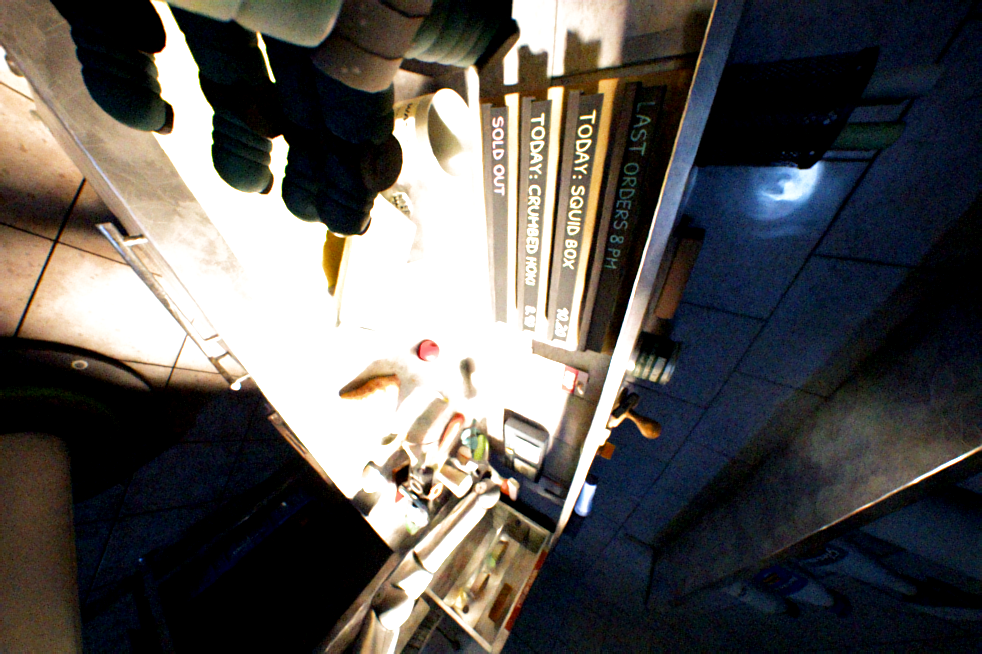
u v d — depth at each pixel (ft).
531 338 2.236
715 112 0.738
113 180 0.742
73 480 2.245
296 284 1.266
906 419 0.864
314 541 4.492
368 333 1.406
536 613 4.291
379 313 1.468
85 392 2.324
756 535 1.393
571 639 4.013
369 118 0.174
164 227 0.859
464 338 2.627
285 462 4.422
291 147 0.220
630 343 1.097
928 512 0.934
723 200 1.136
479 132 1.566
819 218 0.997
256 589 3.934
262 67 0.198
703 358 1.545
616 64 1.088
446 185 1.821
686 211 1.233
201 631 3.268
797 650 2.398
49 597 1.212
